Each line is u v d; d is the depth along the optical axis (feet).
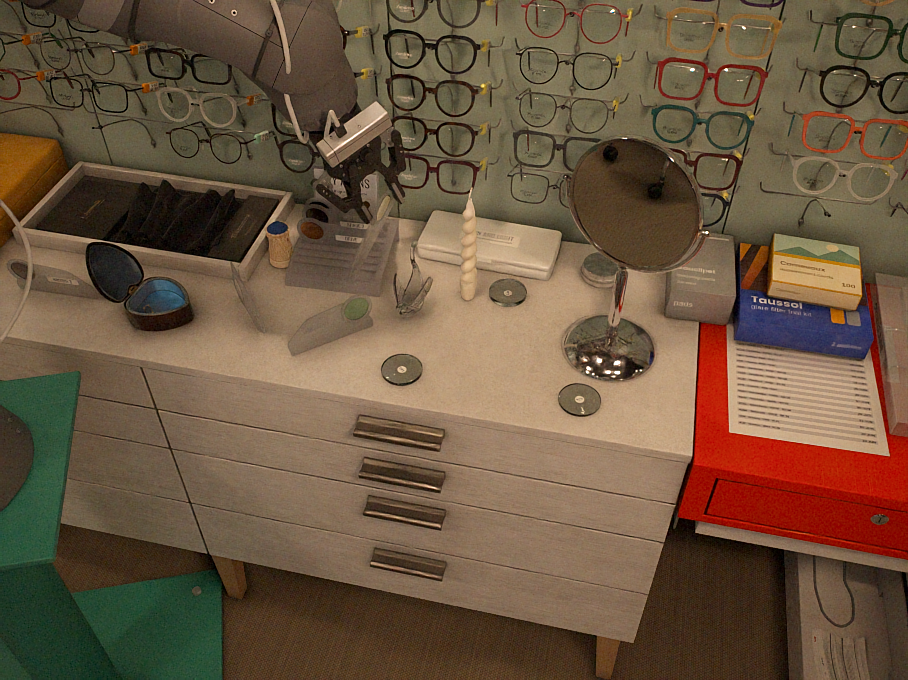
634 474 4.065
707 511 4.062
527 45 4.101
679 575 6.282
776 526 4.023
